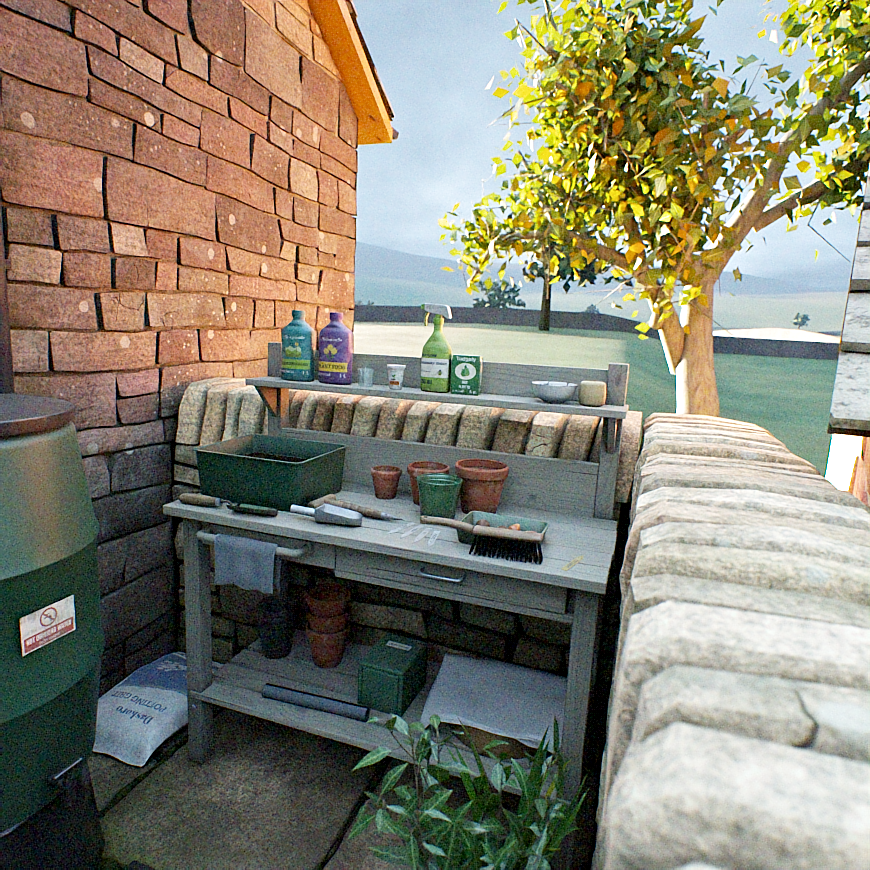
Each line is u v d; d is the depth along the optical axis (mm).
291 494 1713
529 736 1617
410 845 813
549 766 905
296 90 2976
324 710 1809
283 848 1638
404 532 1612
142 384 2253
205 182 2462
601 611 1858
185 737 2042
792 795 357
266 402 2091
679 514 915
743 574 711
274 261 2967
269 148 2830
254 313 2859
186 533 1806
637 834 372
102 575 2165
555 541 1597
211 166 2486
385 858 861
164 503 2427
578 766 1495
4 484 1165
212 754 1976
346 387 1911
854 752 401
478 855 844
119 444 2186
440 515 1688
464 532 1536
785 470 1270
